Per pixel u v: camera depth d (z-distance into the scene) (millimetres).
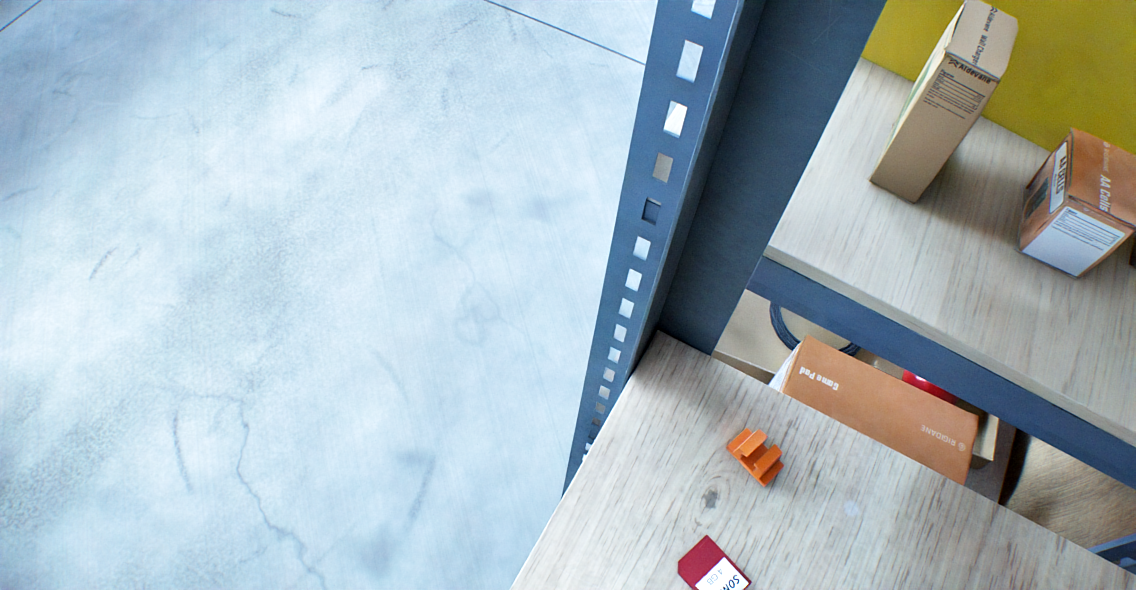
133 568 1066
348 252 1361
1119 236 369
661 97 354
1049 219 383
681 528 366
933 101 362
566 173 1479
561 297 1345
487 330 1304
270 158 1455
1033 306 396
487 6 1706
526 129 1528
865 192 425
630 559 358
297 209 1400
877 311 399
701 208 322
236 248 1350
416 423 1216
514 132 1522
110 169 1421
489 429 1220
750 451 374
